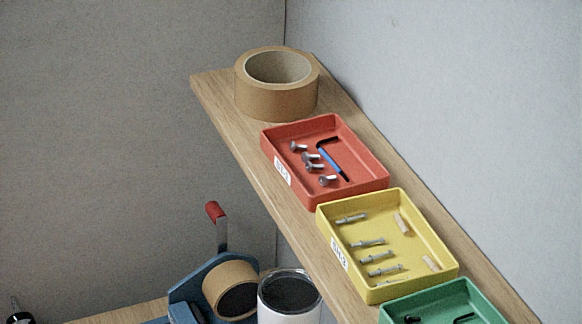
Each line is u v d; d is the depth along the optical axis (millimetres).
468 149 915
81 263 1417
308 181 1003
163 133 1327
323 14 1168
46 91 1208
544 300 848
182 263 1504
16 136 1231
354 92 1136
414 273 897
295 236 937
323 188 995
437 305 864
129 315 1434
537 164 810
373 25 1046
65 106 1234
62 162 1288
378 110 1085
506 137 847
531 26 772
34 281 1401
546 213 814
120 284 1478
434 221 964
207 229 1480
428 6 922
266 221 1522
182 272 1517
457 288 871
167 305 1454
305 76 1088
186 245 1483
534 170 817
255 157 1038
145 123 1304
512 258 884
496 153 869
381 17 1023
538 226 831
